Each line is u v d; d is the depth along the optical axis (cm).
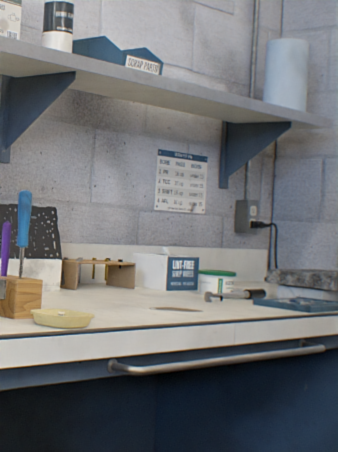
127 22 227.3
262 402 206.6
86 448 212.0
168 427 226.9
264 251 270.2
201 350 146.7
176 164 242.2
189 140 246.9
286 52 248.9
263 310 174.2
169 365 132.0
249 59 266.9
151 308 164.0
